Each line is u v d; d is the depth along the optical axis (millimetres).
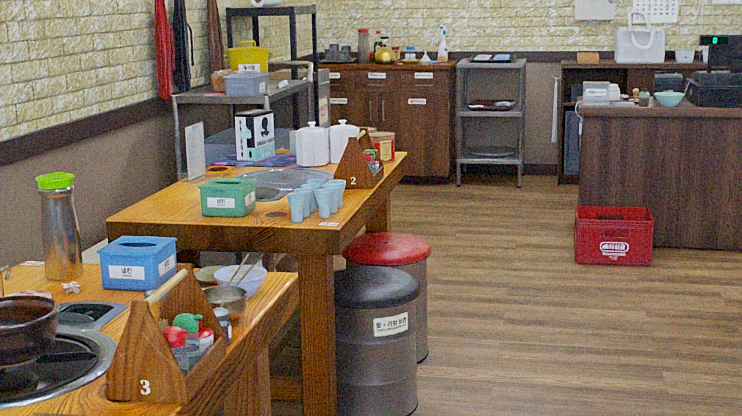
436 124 6266
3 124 2945
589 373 3260
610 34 6359
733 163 4602
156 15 3923
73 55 3370
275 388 2791
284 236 2563
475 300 4039
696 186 4665
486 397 3085
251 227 2577
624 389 3127
